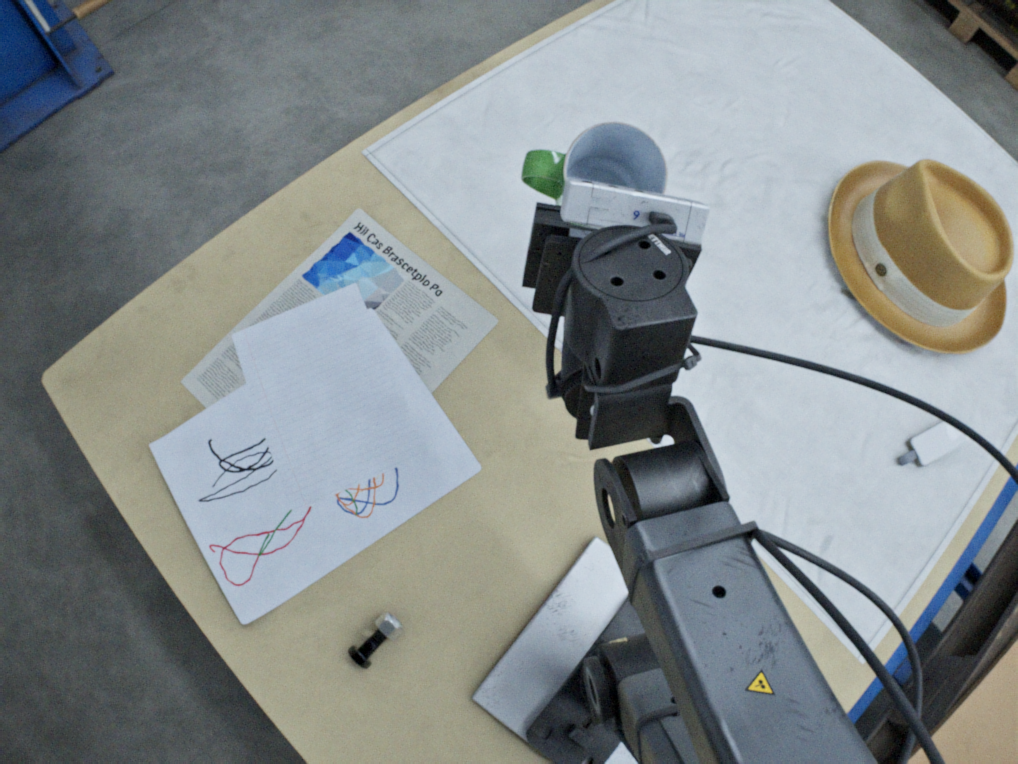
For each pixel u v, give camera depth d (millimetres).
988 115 2089
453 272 689
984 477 666
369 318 662
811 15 889
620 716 434
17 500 1367
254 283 666
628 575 315
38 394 1457
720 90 811
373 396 636
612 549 353
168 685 1280
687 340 310
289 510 594
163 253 1612
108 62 1820
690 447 342
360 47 1895
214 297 657
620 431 371
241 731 1267
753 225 743
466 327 669
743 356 686
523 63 795
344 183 715
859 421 674
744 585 277
